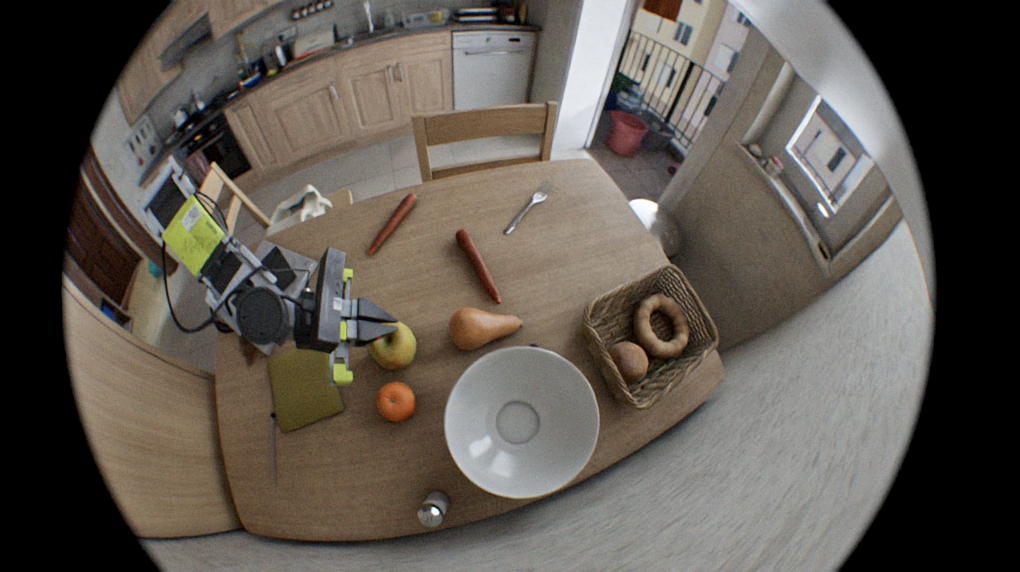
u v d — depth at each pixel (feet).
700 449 0.901
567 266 1.760
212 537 0.466
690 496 0.600
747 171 2.031
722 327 3.023
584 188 2.135
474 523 1.163
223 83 2.957
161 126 2.068
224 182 1.970
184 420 0.825
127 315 2.601
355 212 1.875
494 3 4.294
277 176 5.384
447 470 1.174
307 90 3.835
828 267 1.269
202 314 3.661
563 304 1.634
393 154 5.958
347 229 1.798
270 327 0.661
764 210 1.982
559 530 0.814
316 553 0.773
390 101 5.069
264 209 5.056
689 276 3.490
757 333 2.384
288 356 1.324
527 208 1.926
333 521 0.944
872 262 0.561
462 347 1.343
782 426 0.545
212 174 1.716
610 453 1.244
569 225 1.925
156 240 3.066
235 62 2.728
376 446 1.191
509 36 4.395
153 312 3.331
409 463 1.171
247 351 1.311
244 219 4.904
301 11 2.672
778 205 1.771
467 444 1.126
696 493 0.593
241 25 1.780
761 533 0.218
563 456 1.119
